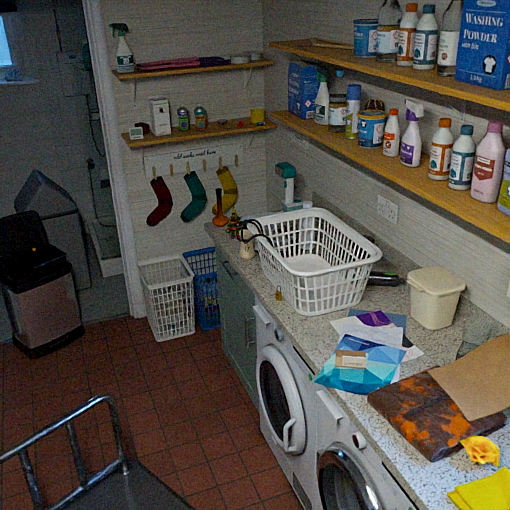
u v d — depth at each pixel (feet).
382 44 6.438
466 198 5.532
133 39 10.085
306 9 9.051
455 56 5.483
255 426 9.364
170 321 11.432
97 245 14.712
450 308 6.418
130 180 11.121
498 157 5.187
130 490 7.121
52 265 10.892
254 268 8.013
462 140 5.548
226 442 9.071
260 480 8.377
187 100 10.882
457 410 5.154
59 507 6.711
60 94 14.727
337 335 6.501
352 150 7.077
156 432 9.321
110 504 6.945
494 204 5.373
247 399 9.955
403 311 6.898
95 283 13.862
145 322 12.247
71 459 8.867
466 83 5.253
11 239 11.216
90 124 15.147
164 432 9.314
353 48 7.533
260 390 8.254
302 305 7.087
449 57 5.499
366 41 6.779
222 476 8.467
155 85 10.550
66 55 14.127
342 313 6.905
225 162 11.636
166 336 11.740
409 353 6.153
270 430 8.087
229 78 11.002
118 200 11.156
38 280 10.680
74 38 14.310
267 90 11.185
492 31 4.853
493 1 4.781
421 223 7.258
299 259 8.166
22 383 10.561
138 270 11.923
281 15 9.949
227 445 9.013
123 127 10.653
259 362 8.003
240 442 9.060
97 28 9.755
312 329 6.636
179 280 11.046
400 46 6.153
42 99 14.645
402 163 6.524
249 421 9.471
